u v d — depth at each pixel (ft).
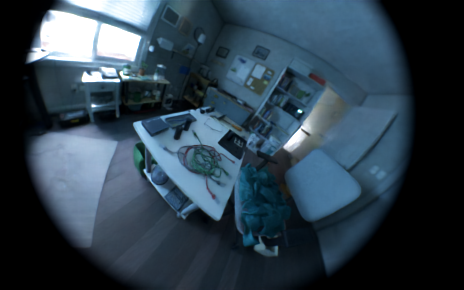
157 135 1.225
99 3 1.129
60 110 1.471
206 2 4.006
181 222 1.595
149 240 0.983
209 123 2.250
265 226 0.939
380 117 1.553
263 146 5.849
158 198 1.853
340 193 0.815
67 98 1.626
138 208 1.413
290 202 3.200
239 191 1.706
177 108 6.461
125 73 2.928
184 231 1.435
